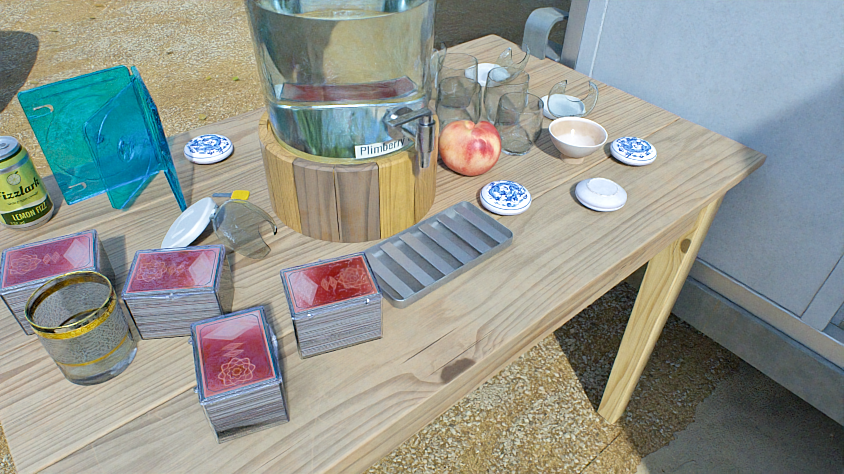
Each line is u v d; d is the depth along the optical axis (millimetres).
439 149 873
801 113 926
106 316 555
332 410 574
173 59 3020
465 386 726
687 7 998
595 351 1634
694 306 1223
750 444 1419
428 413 695
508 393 1518
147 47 3127
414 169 735
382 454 671
